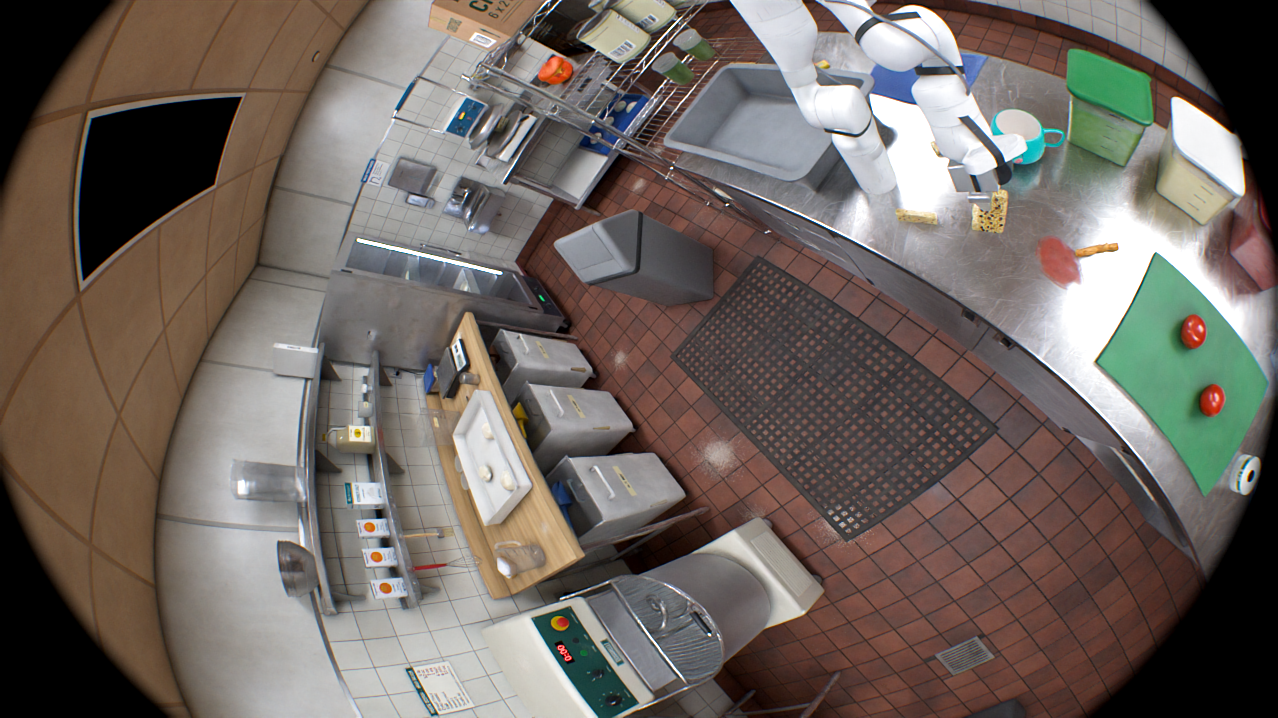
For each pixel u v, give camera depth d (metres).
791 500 1.490
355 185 2.395
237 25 0.387
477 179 2.921
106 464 0.322
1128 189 0.233
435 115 2.325
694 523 1.815
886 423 1.280
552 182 3.285
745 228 1.975
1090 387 0.314
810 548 1.345
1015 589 0.621
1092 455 0.605
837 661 0.987
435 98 2.216
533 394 2.063
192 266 1.043
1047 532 0.640
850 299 1.500
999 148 0.224
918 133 0.592
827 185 0.759
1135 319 0.246
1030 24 0.571
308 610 0.769
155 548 0.435
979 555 0.817
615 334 2.579
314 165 2.078
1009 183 0.449
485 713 0.710
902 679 0.716
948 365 1.145
